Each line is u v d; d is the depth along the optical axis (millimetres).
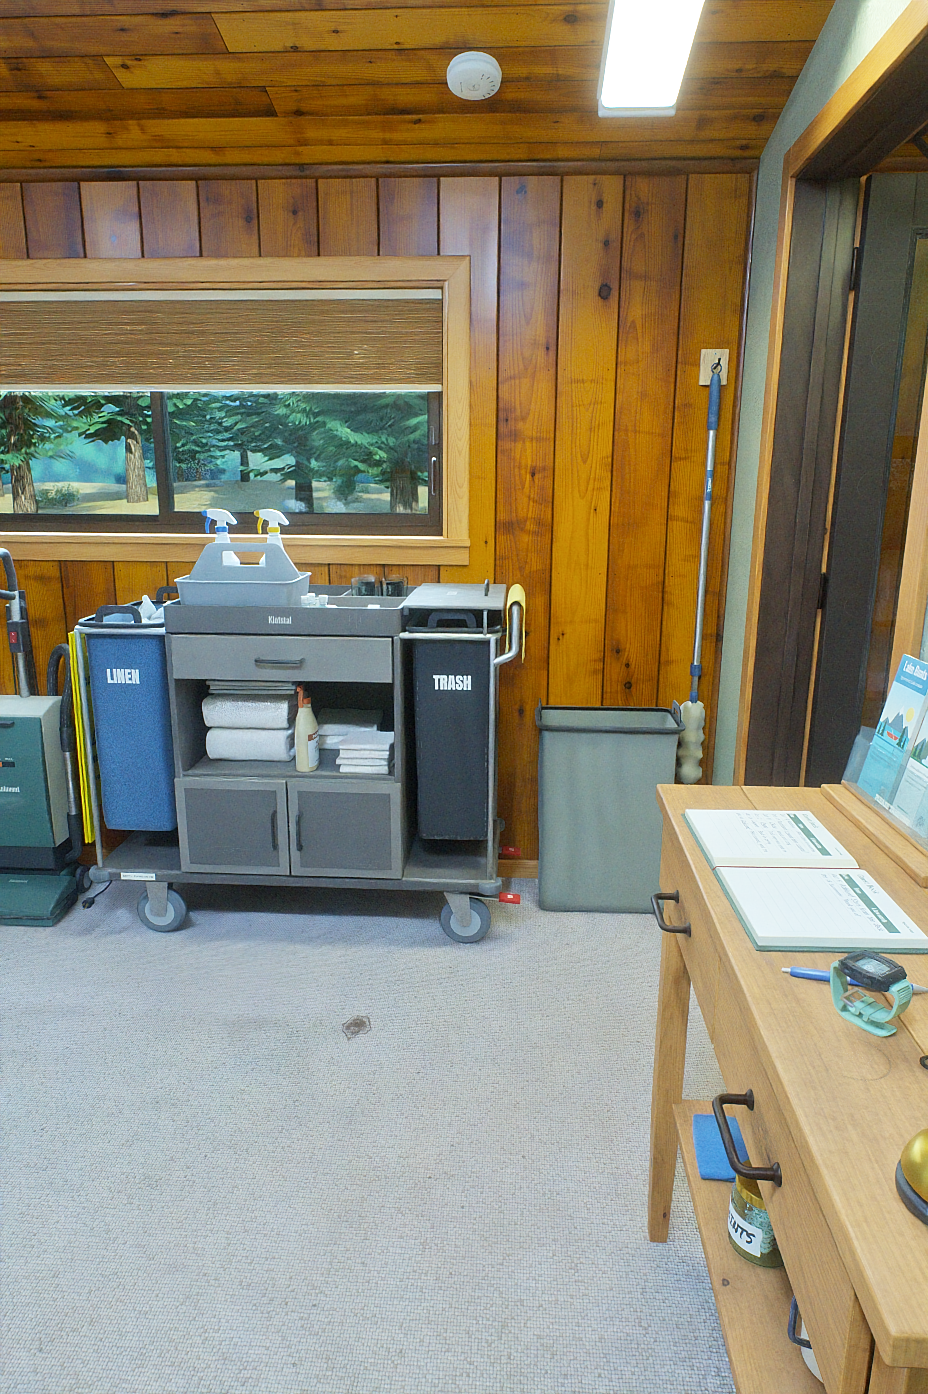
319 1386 1378
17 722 2741
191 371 2812
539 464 2784
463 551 2851
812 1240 690
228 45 2102
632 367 2701
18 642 2798
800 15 1971
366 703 2940
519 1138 1893
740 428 2692
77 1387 1375
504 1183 1773
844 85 1807
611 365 2703
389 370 2772
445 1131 1912
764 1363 1104
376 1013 2327
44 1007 2344
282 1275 1568
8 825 2818
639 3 1856
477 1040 2219
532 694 2963
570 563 2852
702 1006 1106
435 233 2644
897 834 1240
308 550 2880
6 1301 1516
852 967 820
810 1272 693
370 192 2628
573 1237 1649
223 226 2675
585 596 2875
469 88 2174
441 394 2842
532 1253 1615
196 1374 1395
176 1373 1397
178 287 2724
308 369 2793
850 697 2419
